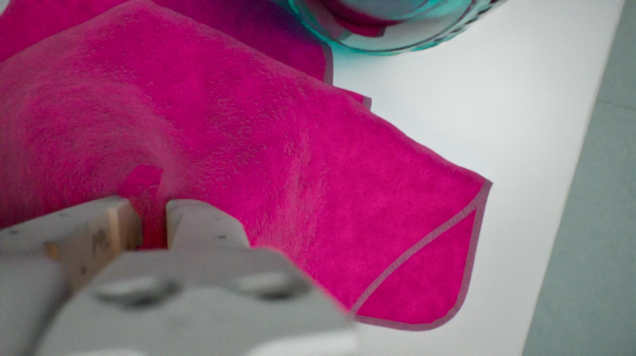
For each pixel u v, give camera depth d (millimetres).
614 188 1129
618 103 1104
